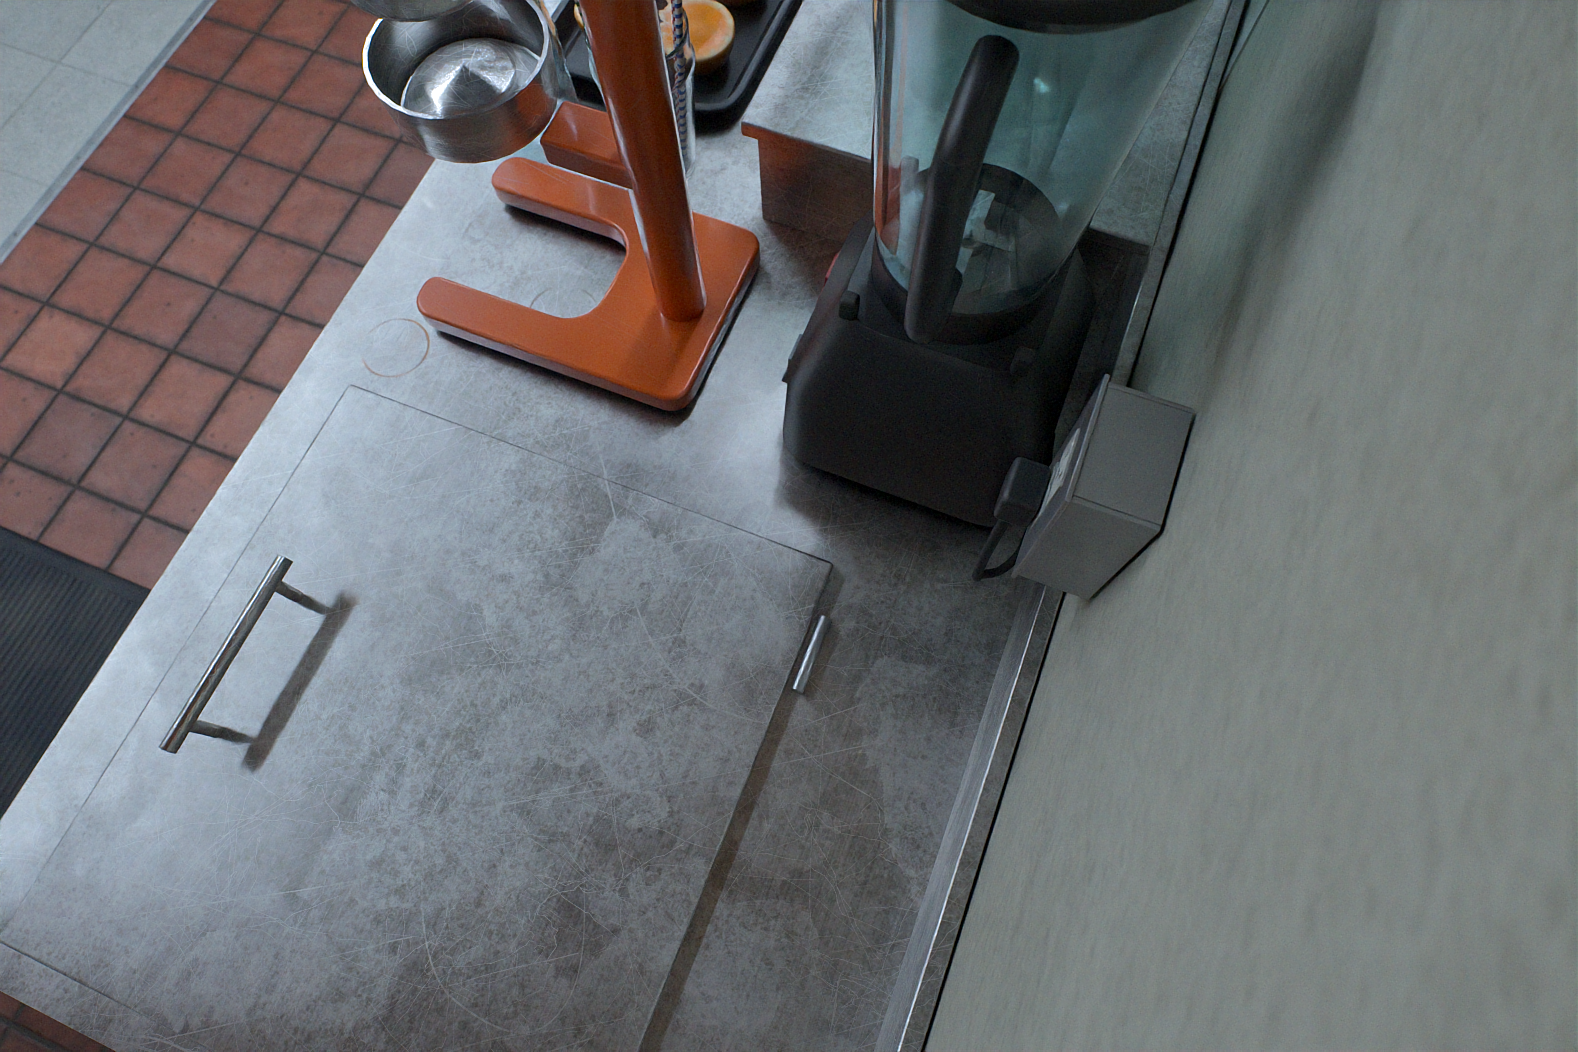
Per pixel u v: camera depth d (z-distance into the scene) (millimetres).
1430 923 149
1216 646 292
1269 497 294
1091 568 472
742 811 655
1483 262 212
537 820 645
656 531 718
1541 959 125
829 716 677
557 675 680
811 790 659
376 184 2002
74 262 1950
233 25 2180
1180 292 592
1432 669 174
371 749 665
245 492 752
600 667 682
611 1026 599
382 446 750
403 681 682
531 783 654
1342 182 339
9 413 1826
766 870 641
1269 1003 187
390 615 700
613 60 517
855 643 695
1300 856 196
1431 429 207
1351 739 193
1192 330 510
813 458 713
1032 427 600
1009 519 502
